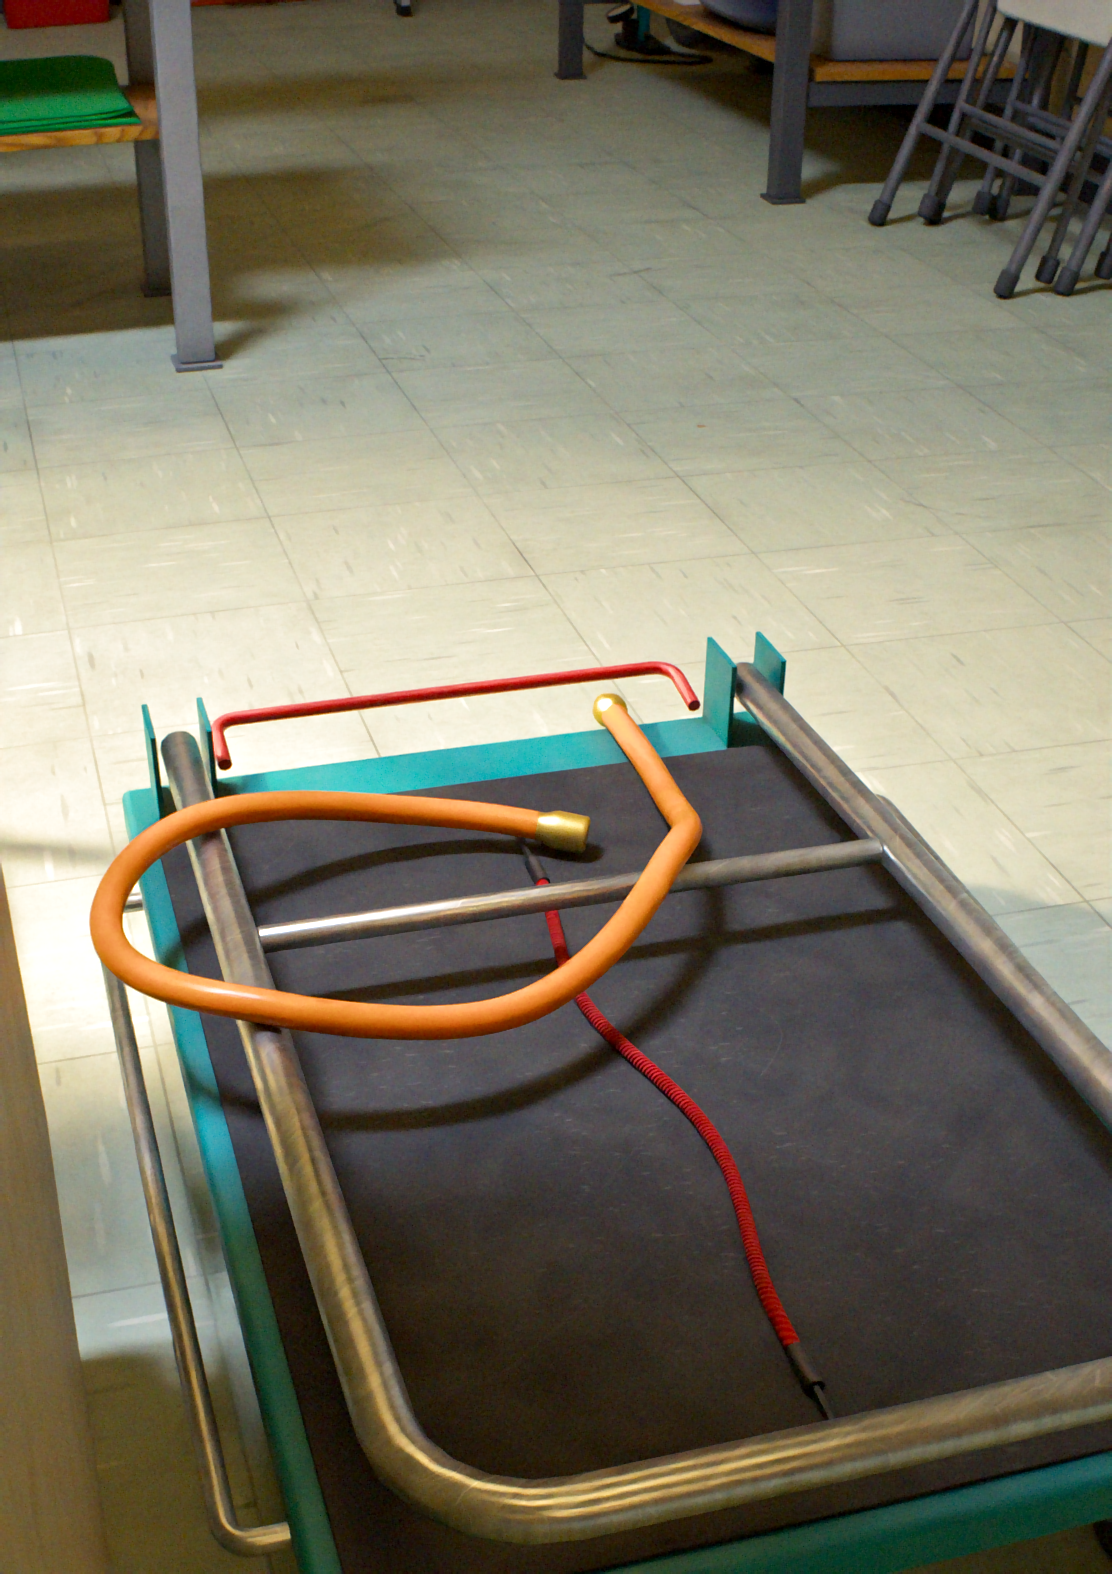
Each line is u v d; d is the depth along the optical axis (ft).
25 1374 1.359
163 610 6.096
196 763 4.036
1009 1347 2.905
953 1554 2.704
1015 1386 2.525
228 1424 3.366
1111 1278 3.025
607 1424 2.783
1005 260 9.685
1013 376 8.100
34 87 8.141
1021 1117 3.350
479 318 8.700
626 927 3.463
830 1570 2.643
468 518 6.716
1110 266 9.170
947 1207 3.161
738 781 4.299
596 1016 3.541
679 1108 3.356
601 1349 2.903
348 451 7.267
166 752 4.108
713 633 5.962
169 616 6.059
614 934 3.446
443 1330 2.934
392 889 3.933
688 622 6.025
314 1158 2.936
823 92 10.305
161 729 5.443
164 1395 3.419
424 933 3.804
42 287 9.206
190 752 4.076
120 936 3.377
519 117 12.581
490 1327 2.939
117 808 5.085
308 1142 2.968
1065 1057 3.188
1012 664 5.809
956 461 7.232
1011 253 9.806
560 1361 2.883
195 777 3.977
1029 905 4.722
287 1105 3.045
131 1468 3.283
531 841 4.086
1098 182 8.934
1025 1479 2.710
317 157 11.558
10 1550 0.955
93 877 4.809
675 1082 3.426
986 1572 3.110
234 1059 3.475
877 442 7.388
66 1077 4.157
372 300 8.945
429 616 6.053
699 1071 3.452
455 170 11.236
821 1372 2.865
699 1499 2.410
